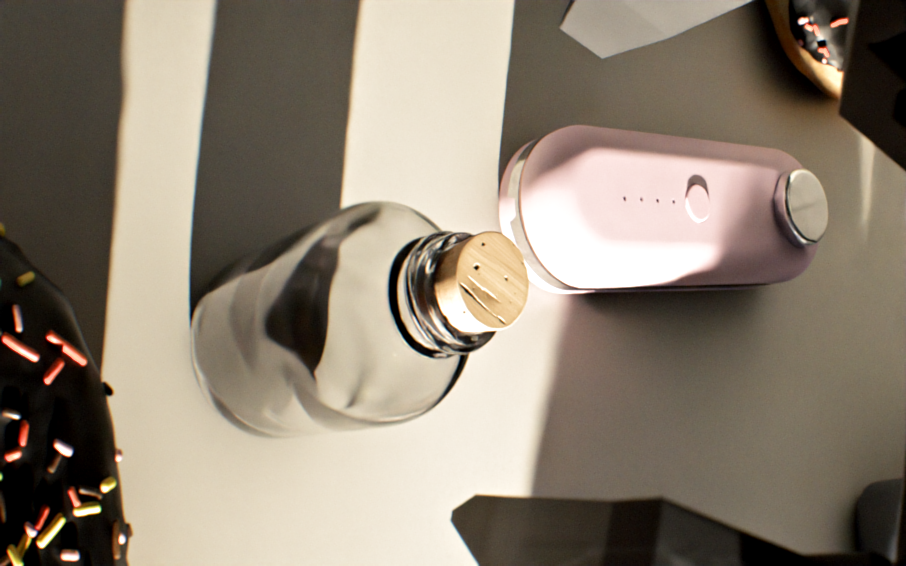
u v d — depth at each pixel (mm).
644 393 343
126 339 224
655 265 321
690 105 380
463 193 303
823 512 402
